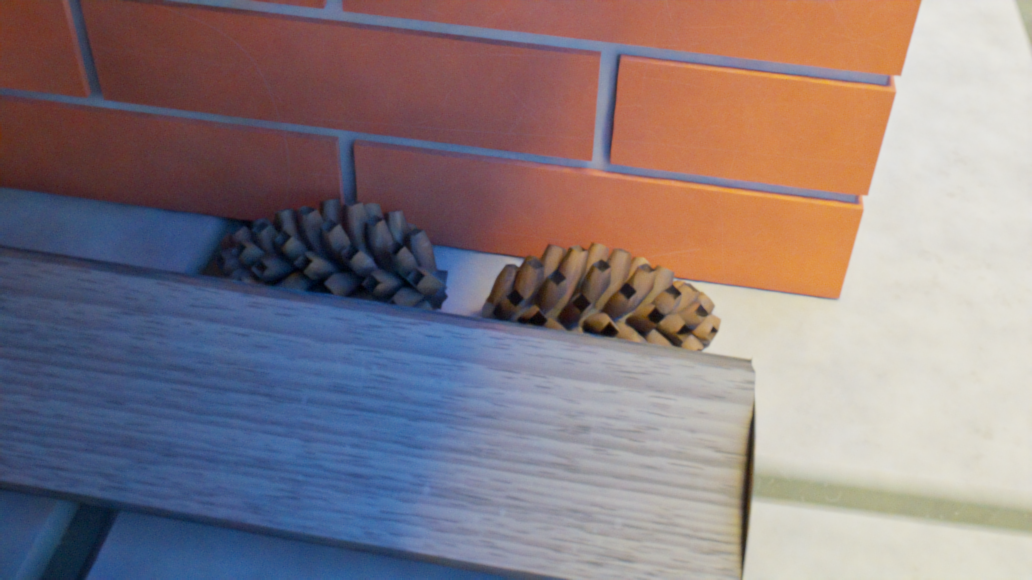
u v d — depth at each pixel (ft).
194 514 1.224
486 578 1.332
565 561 1.191
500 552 1.196
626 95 1.539
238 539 1.356
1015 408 1.568
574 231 1.699
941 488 1.468
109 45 1.611
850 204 1.606
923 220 1.865
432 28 1.534
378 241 1.549
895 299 1.721
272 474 1.241
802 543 1.389
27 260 1.376
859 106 1.498
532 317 1.538
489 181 1.664
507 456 1.247
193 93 1.642
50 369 1.305
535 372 1.295
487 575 1.335
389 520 1.214
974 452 1.507
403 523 1.213
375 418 1.271
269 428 1.267
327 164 1.688
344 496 1.228
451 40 1.525
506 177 1.655
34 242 1.730
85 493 1.233
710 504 1.218
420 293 1.565
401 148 1.657
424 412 1.274
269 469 1.244
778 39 1.454
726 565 1.187
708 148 1.573
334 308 1.339
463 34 1.533
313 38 1.554
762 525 1.406
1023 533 1.424
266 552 1.344
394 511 1.219
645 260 1.576
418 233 1.598
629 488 1.228
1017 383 1.603
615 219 1.674
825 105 1.504
